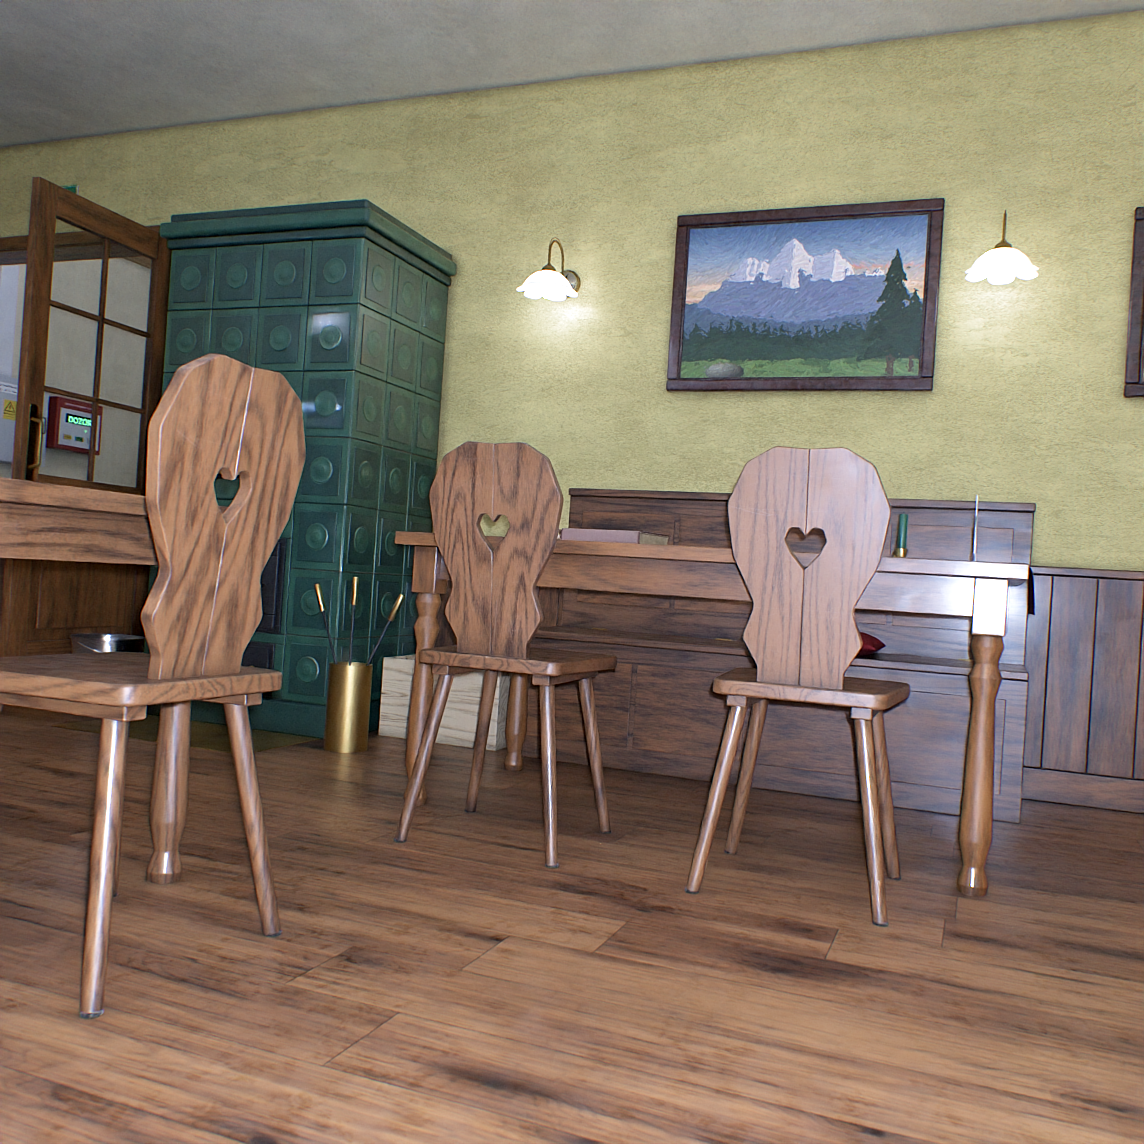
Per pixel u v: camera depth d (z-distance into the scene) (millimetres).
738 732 2265
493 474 2420
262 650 3961
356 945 1801
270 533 1751
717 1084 1384
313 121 4774
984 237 3717
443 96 4532
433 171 4539
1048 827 3151
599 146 4262
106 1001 1514
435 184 4533
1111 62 3587
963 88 3759
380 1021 1507
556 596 4247
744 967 1818
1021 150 3682
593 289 4251
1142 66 3552
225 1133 1189
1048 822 3225
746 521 2211
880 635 3735
